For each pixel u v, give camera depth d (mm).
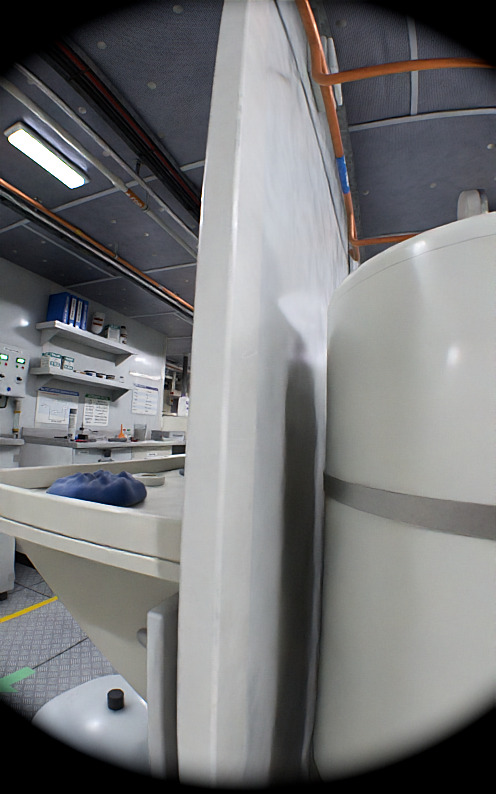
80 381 2768
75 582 333
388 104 1071
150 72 984
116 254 2052
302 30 548
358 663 265
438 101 1027
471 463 217
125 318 3452
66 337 2728
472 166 1305
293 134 432
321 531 582
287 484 373
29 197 1483
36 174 1442
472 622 200
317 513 546
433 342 244
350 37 844
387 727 226
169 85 1037
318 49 440
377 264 294
